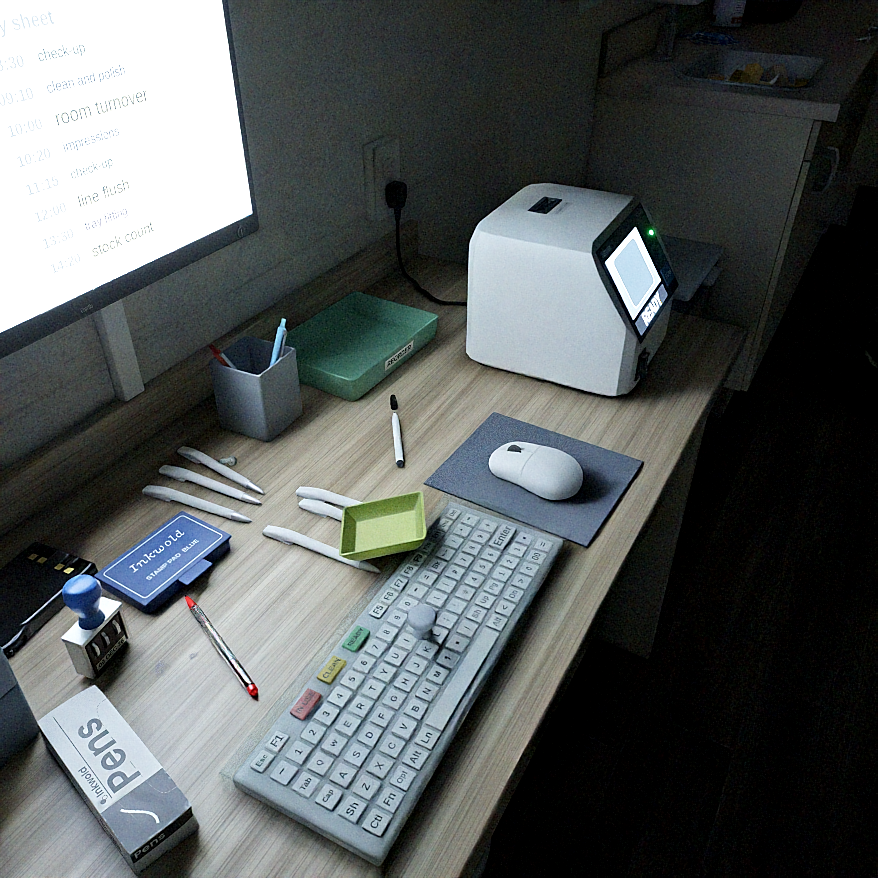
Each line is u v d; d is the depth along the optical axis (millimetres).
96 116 711
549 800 1412
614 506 884
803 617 1750
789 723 1538
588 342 1009
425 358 1144
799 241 2313
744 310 2150
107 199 745
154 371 990
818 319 2862
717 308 2183
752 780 1445
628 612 1615
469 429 1003
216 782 623
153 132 768
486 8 1446
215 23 796
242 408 965
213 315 1053
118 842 562
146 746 648
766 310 2123
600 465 939
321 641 733
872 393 2385
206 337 1053
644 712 1556
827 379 2481
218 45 808
